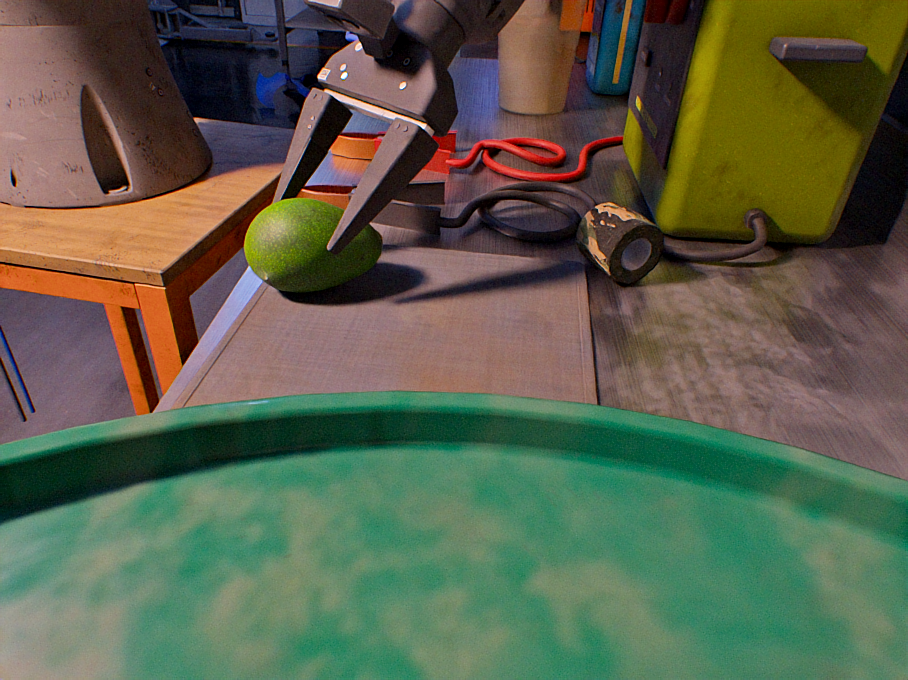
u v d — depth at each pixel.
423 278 0.550
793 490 0.211
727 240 0.638
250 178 0.763
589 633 0.176
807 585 0.191
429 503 0.209
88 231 0.639
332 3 0.435
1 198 0.675
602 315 0.520
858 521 0.207
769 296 0.554
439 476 0.219
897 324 0.525
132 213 0.675
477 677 0.165
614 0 0.972
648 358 0.475
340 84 0.512
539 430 0.224
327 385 0.431
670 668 0.169
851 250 0.629
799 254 0.619
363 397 0.225
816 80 0.545
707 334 0.504
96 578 0.184
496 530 0.202
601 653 0.171
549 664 0.169
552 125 0.913
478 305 0.519
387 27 0.461
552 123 0.920
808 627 0.180
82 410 1.748
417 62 0.472
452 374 0.446
